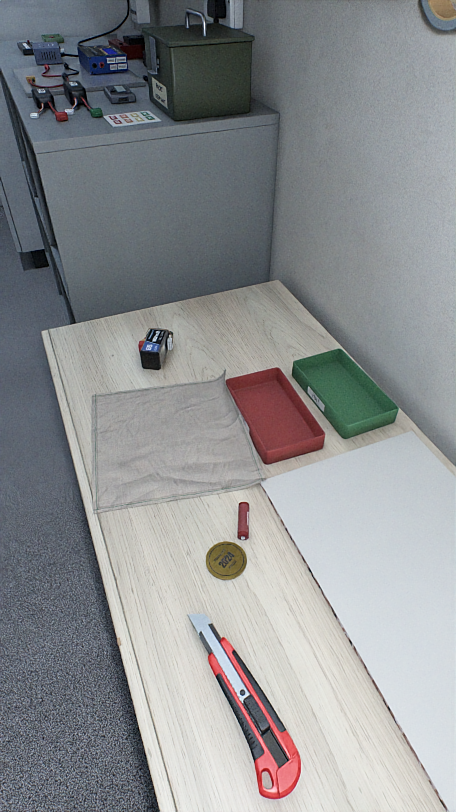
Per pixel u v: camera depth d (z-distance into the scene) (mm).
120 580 599
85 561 1112
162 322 983
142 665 531
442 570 598
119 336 951
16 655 970
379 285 809
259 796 451
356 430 754
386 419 768
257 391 834
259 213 1071
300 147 918
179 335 952
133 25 1648
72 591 1062
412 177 681
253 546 631
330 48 769
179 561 617
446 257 662
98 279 1029
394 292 779
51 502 1225
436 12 488
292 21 841
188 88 885
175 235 1031
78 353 914
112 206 946
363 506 664
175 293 1119
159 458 733
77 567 1102
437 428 769
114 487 696
